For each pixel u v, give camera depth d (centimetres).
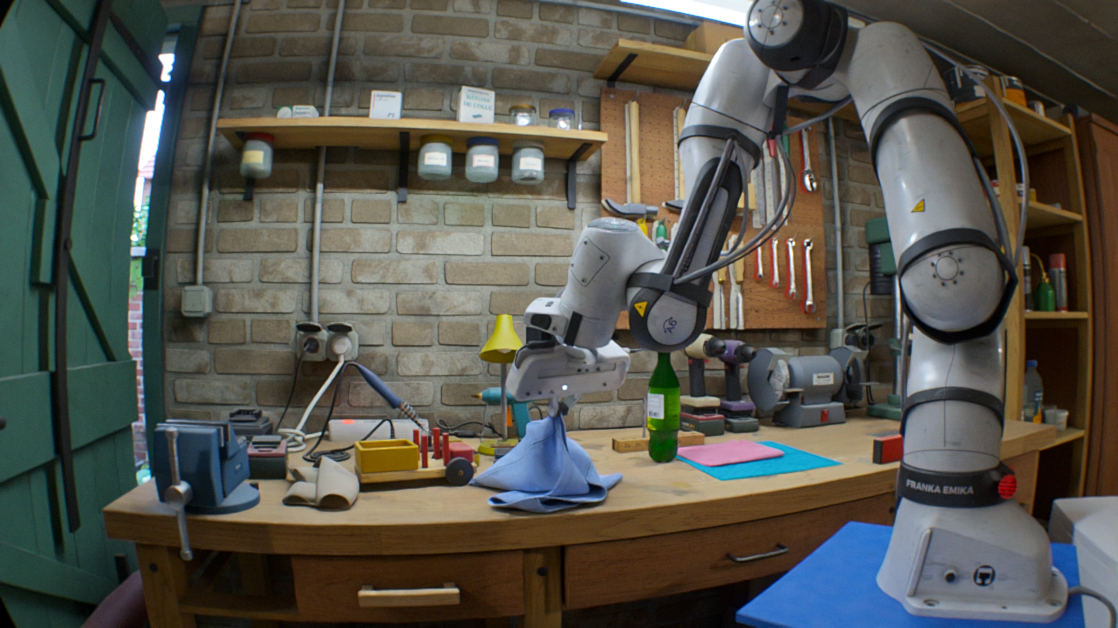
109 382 96.5
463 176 143.2
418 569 75.1
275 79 129.8
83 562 77.9
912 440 53.2
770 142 160.3
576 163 151.4
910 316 51.6
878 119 54.2
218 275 125.4
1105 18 125.1
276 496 80.3
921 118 51.3
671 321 72.2
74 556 75.0
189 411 122.0
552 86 150.2
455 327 141.6
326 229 133.3
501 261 145.6
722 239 70.9
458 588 76.5
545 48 150.3
